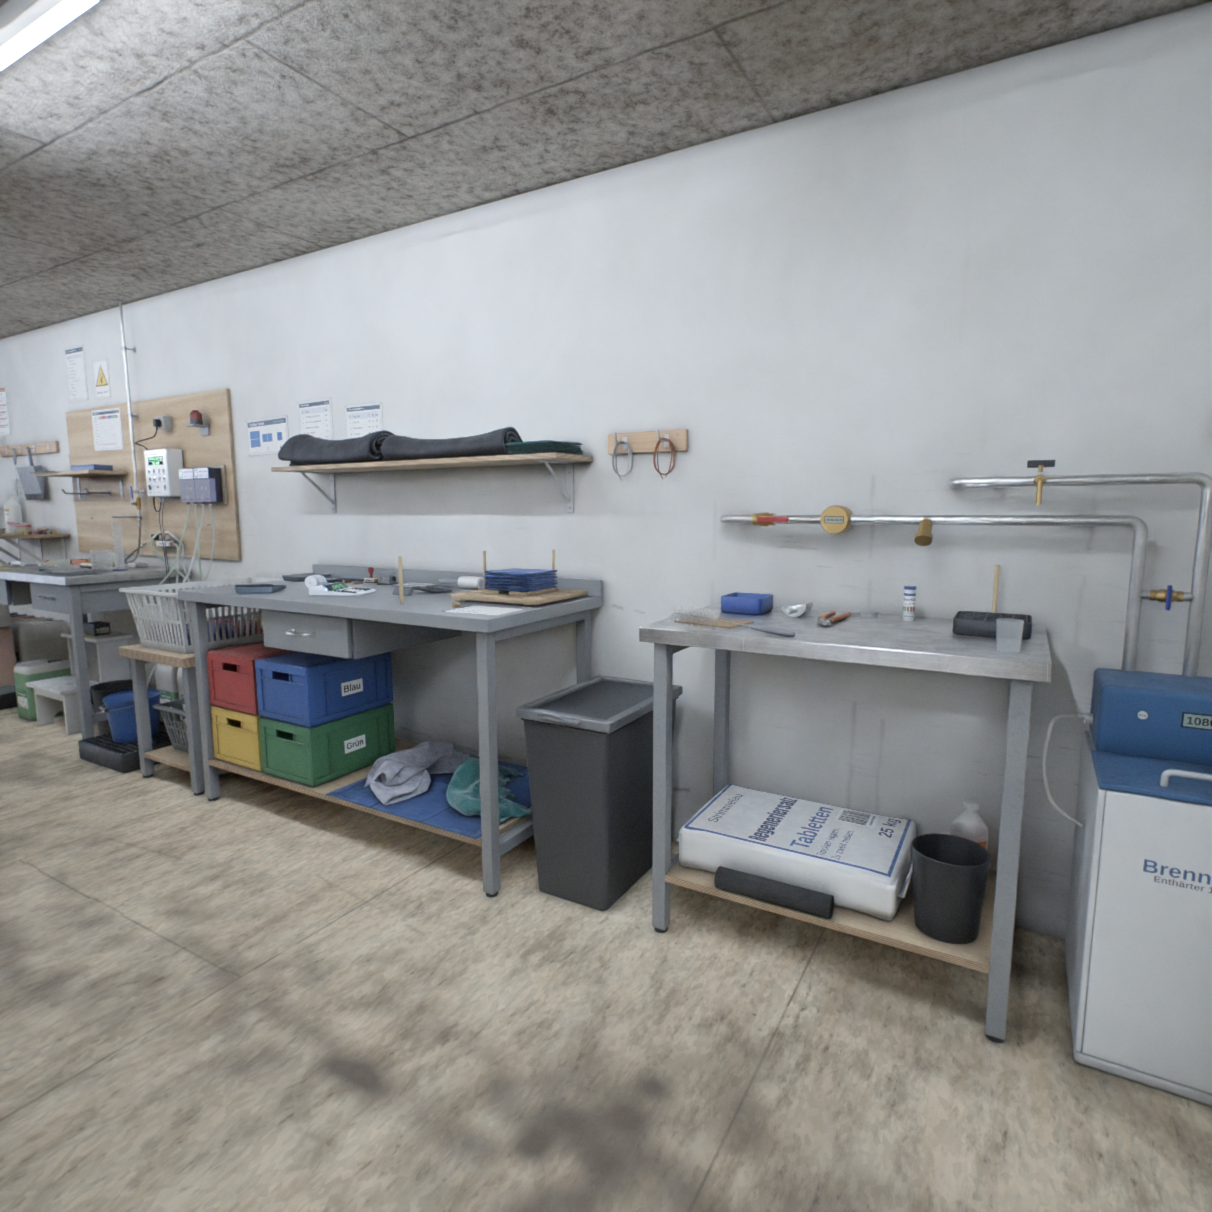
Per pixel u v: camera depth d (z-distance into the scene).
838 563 2.178
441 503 2.959
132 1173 1.295
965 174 1.896
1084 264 1.791
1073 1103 1.441
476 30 1.710
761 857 1.903
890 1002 1.737
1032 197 1.829
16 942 1.992
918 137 1.941
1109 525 1.759
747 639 1.759
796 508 2.223
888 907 1.747
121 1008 1.726
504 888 2.267
